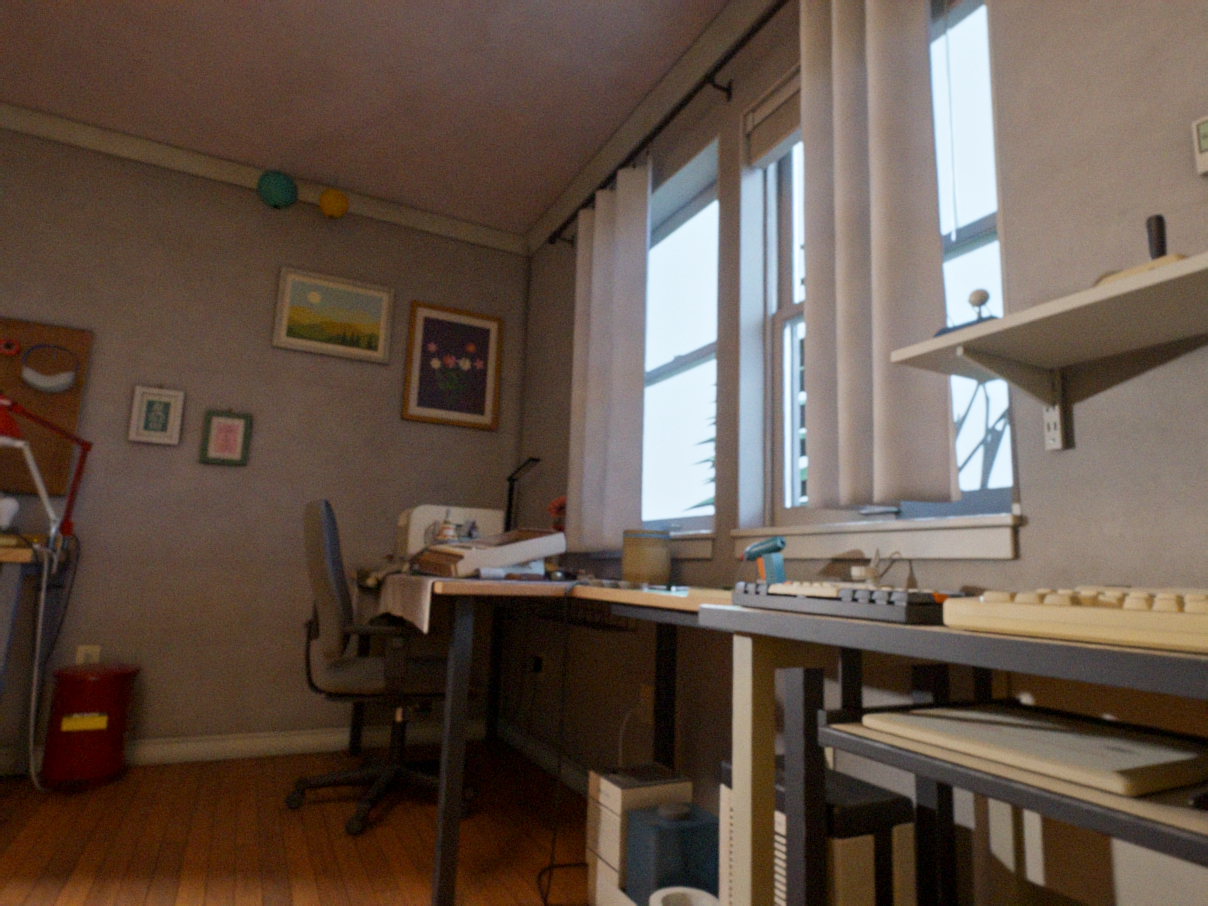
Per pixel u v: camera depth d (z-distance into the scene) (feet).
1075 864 3.189
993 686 3.574
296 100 8.496
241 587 9.410
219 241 9.826
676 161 7.806
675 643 6.378
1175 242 3.368
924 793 3.895
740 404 6.300
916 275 4.461
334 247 10.524
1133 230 3.540
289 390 9.990
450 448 10.932
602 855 5.320
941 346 3.502
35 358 8.646
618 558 8.035
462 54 7.627
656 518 8.064
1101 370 3.605
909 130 4.631
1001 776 1.833
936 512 4.776
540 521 10.298
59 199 9.041
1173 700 2.924
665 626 6.354
